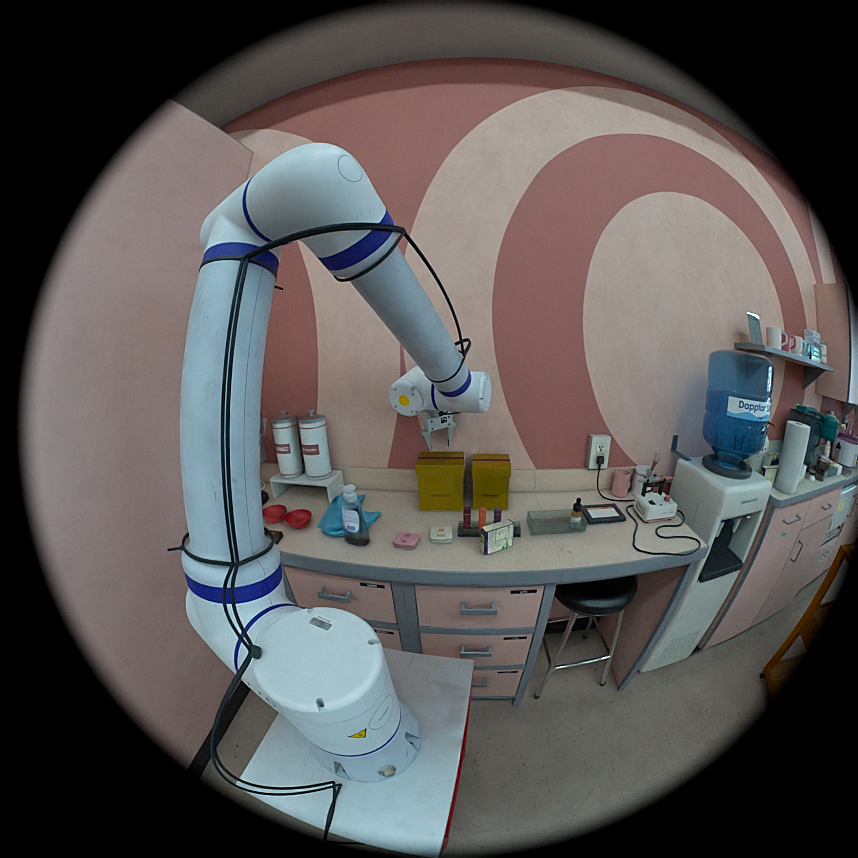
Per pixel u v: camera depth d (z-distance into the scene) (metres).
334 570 0.715
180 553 0.708
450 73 0.679
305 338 1.024
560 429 1.026
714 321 0.854
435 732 0.346
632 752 0.522
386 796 0.213
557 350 0.961
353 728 0.213
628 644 0.901
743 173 0.599
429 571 0.685
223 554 0.297
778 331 0.670
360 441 1.101
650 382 0.950
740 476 0.680
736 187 0.643
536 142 0.763
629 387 0.964
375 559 0.726
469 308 0.955
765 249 0.703
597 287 0.892
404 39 0.506
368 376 1.039
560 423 1.020
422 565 0.706
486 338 0.974
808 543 0.626
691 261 0.809
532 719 0.806
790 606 0.763
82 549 0.328
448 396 0.703
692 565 0.655
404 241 0.913
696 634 0.798
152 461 0.641
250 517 0.333
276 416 1.110
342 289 0.970
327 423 1.096
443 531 0.826
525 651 0.774
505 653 0.782
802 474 0.634
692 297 0.847
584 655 1.085
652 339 0.912
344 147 0.817
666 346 0.910
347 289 0.969
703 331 0.873
